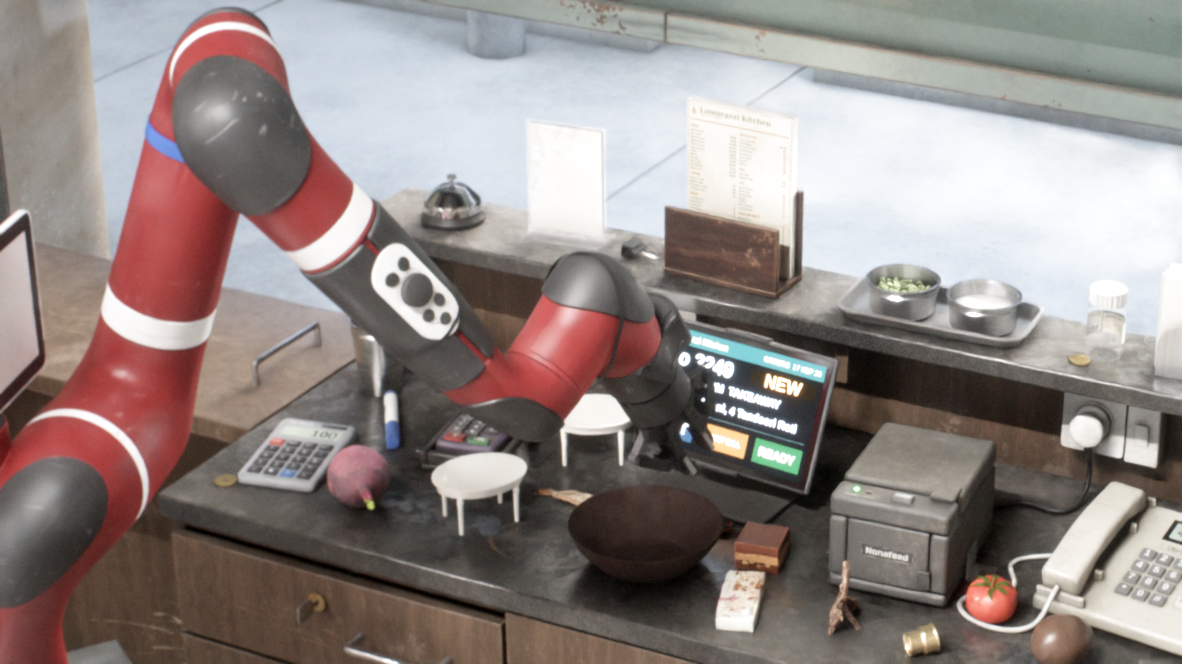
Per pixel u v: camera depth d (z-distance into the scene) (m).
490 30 7.178
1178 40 2.861
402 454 2.928
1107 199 6.374
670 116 6.814
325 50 7.226
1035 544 2.800
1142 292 5.814
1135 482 2.923
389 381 3.063
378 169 6.332
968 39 2.964
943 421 2.994
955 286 2.875
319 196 2.047
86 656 2.492
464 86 6.974
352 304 2.111
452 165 6.383
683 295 2.925
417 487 2.854
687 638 2.579
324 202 2.051
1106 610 2.623
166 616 3.626
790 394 2.815
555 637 2.656
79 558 2.132
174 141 2.168
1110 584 2.656
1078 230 6.163
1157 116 2.884
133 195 2.201
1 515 2.096
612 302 2.287
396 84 6.965
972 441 2.761
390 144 6.508
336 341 3.215
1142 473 2.915
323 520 2.769
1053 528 2.838
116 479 2.151
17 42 3.729
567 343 2.265
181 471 3.499
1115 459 2.922
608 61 7.241
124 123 6.571
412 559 2.699
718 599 2.653
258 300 3.325
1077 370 2.775
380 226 2.097
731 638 2.580
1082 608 2.629
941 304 2.926
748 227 2.899
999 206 6.291
